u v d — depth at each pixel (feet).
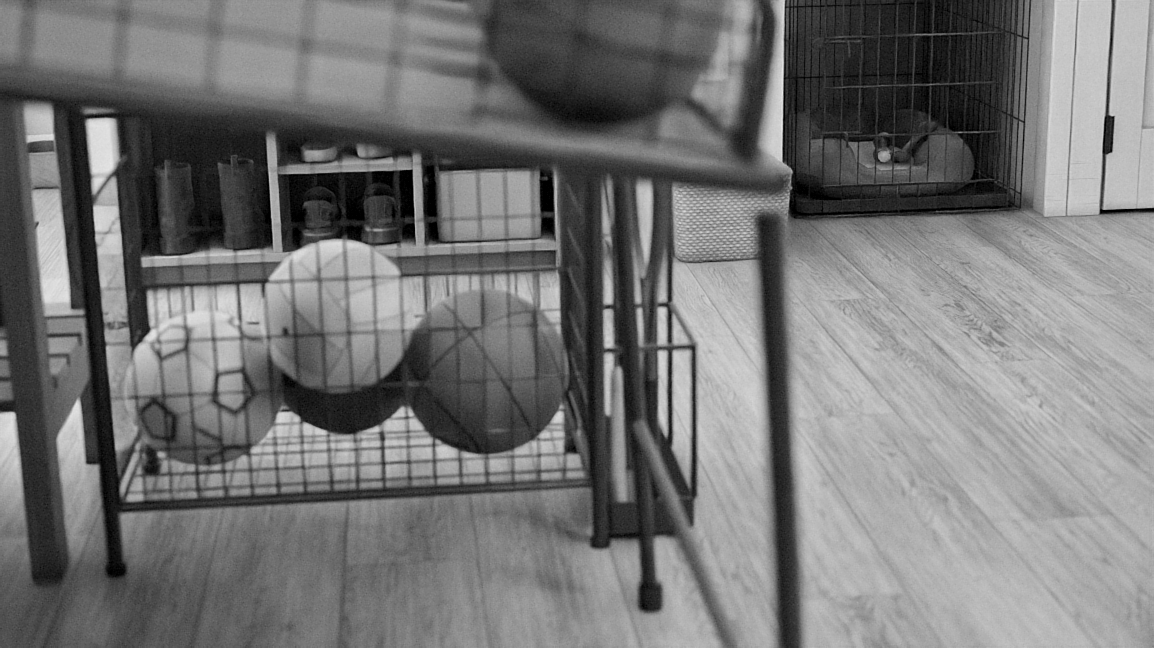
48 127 17.128
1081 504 8.661
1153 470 9.084
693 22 4.049
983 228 14.342
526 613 7.592
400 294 7.866
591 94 4.084
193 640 7.400
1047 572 7.902
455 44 5.558
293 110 3.798
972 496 8.787
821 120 16.580
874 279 12.856
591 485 8.190
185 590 7.881
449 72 4.907
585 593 7.776
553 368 8.348
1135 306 12.044
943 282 12.740
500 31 4.107
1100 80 14.430
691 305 12.268
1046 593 7.692
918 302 12.239
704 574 5.856
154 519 8.688
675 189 13.271
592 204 7.817
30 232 7.675
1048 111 14.495
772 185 3.932
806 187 15.265
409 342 8.451
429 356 8.265
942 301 12.252
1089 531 8.338
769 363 4.155
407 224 13.720
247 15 5.504
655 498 8.490
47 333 8.792
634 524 8.298
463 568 8.057
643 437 7.153
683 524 6.269
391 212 13.085
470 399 8.192
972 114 16.478
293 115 3.793
